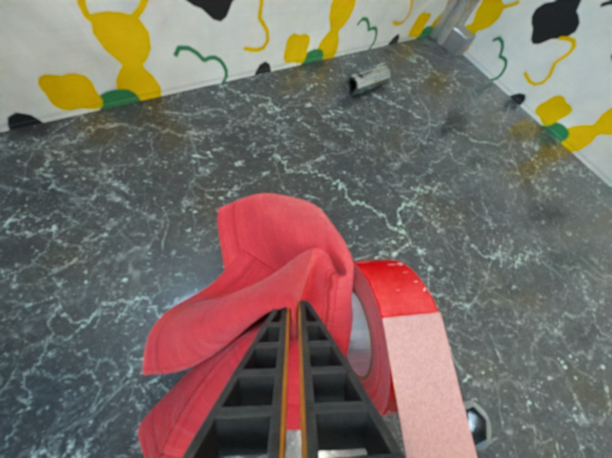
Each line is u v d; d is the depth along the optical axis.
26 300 0.192
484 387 0.232
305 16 0.319
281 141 0.309
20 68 0.214
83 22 0.212
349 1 0.335
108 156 0.256
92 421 0.171
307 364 0.073
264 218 0.223
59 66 0.227
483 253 0.297
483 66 0.476
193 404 0.130
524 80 0.435
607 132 0.380
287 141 0.311
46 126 0.256
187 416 0.131
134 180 0.250
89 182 0.241
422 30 0.475
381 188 0.309
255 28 0.296
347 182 0.302
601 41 0.347
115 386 0.181
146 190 0.248
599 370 0.262
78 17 0.207
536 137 0.423
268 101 0.334
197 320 0.131
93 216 0.228
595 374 0.259
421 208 0.308
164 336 0.150
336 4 0.329
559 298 0.291
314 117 0.338
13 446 0.159
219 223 0.239
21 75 0.218
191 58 0.285
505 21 0.421
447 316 0.255
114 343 0.192
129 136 0.270
